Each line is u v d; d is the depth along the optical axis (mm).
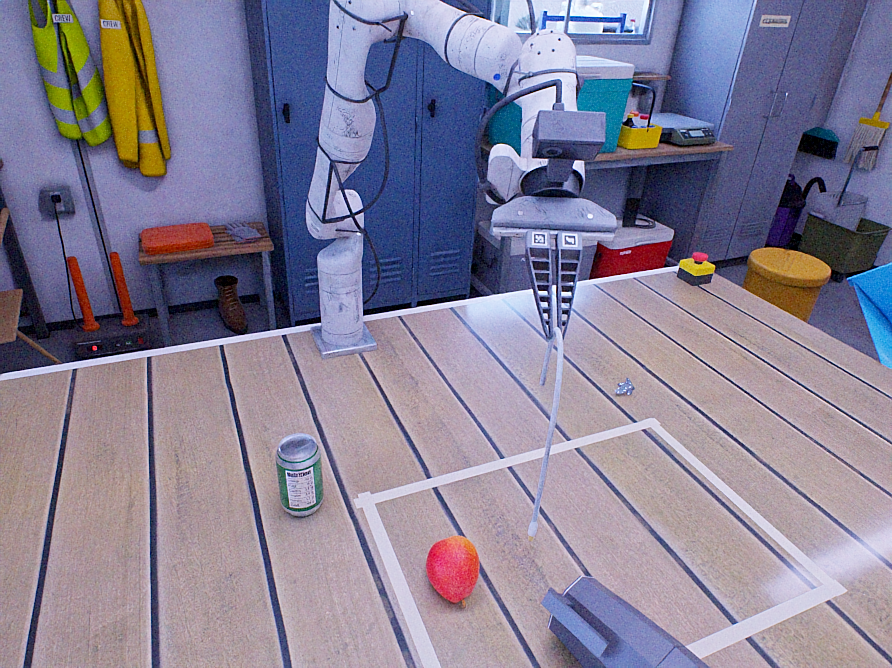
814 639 788
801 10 3022
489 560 873
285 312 3045
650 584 850
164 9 2378
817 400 1255
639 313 1556
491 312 1525
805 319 2883
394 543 892
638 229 3369
